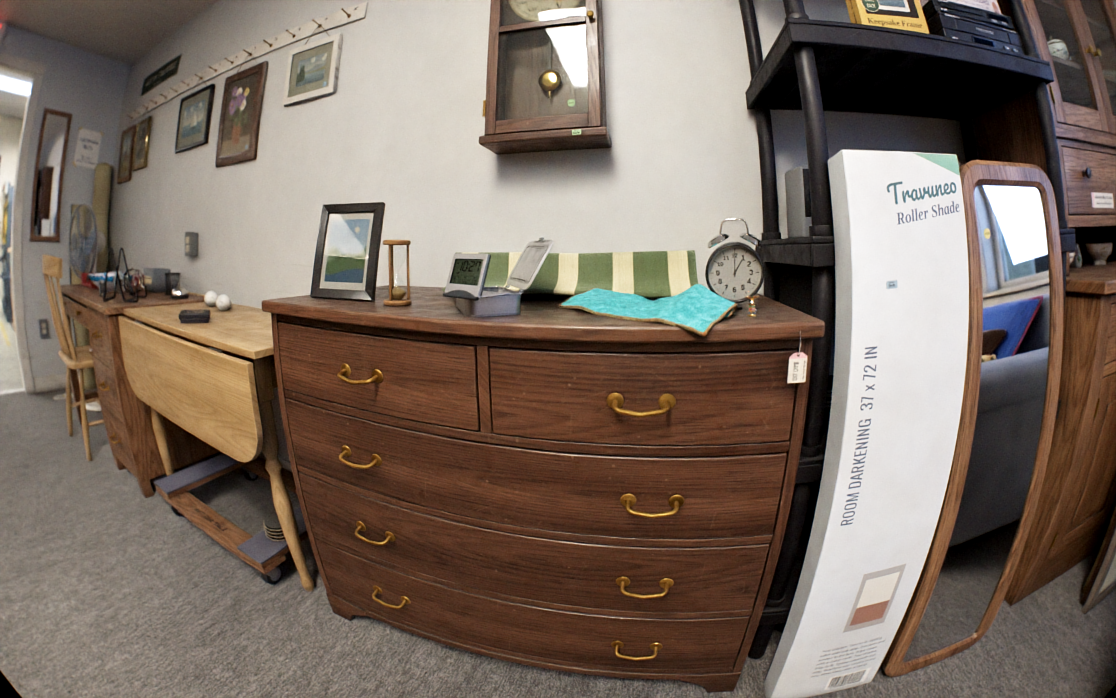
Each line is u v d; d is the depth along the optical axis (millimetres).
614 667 540
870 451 477
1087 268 548
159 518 759
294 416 701
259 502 1077
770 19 999
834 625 427
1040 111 500
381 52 1253
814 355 605
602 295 759
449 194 1170
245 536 764
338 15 1298
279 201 1323
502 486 602
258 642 489
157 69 1675
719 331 531
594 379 581
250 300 1346
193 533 774
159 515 773
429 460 631
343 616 670
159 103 1618
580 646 556
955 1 568
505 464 602
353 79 1272
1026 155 620
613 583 554
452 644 609
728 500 527
